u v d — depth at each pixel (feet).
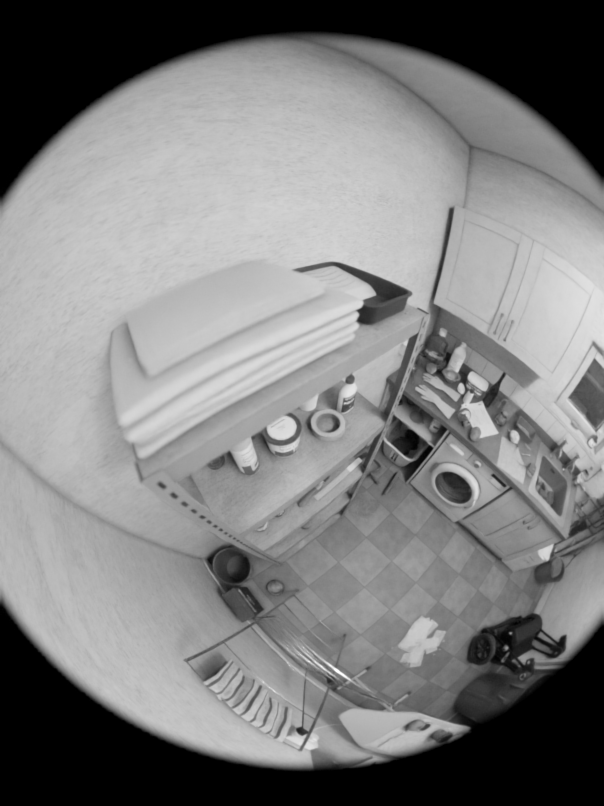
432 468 5.345
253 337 0.976
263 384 1.096
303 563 5.146
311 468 2.316
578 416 2.949
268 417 1.125
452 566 4.718
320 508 3.320
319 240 1.981
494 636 2.330
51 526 0.949
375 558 5.179
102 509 1.921
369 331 1.480
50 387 1.010
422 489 6.182
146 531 2.731
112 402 1.541
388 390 5.605
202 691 0.796
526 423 4.107
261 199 1.371
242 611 3.401
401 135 1.355
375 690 2.347
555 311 2.204
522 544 3.449
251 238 1.574
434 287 4.261
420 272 3.536
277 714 0.818
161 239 1.127
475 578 4.293
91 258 0.838
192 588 3.031
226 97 0.486
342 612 4.211
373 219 2.168
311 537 5.346
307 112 0.858
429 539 5.381
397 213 2.300
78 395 1.253
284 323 1.049
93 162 0.355
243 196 1.271
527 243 2.020
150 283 1.279
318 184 1.519
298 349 1.134
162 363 0.867
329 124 1.032
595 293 1.273
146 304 1.352
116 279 1.071
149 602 1.644
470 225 2.720
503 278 2.813
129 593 1.445
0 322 0.418
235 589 3.803
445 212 2.862
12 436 0.759
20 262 0.375
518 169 1.412
